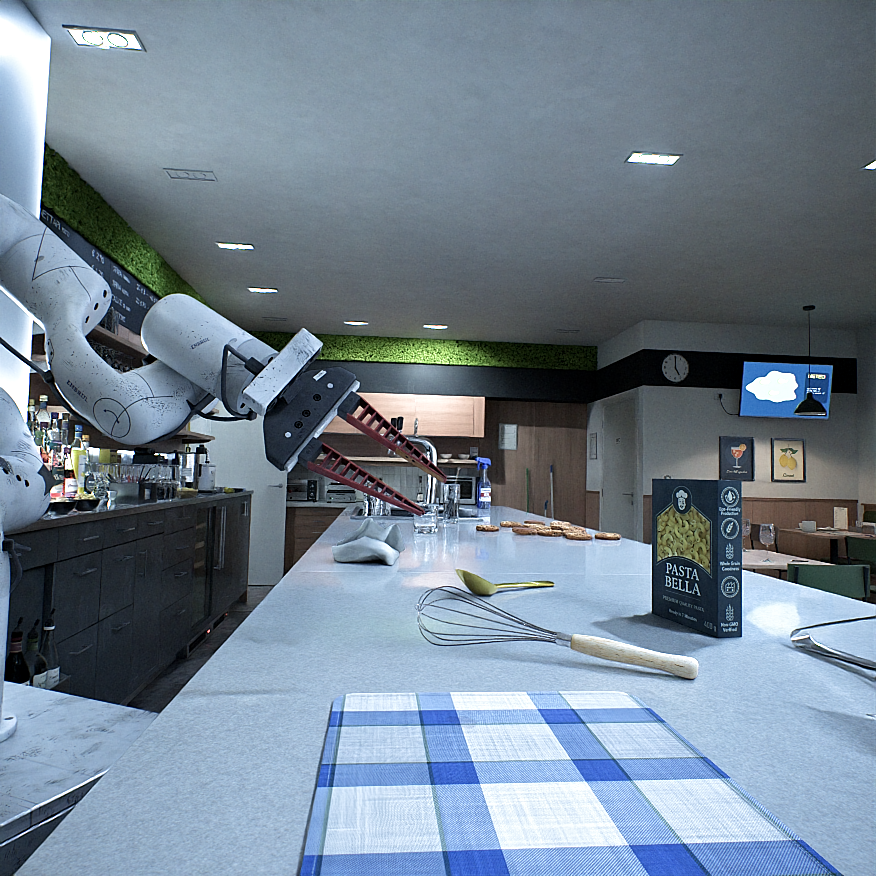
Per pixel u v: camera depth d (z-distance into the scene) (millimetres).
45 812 562
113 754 659
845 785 391
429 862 298
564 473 7849
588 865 299
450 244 4370
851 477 6410
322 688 542
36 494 764
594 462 7606
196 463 4692
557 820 337
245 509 5304
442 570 1224
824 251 4328
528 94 2632
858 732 475
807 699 545
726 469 6279
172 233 4292
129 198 3748
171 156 3230
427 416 7392
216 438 6442
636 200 3608
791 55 2352
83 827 325
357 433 7652
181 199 3745
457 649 674
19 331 2208
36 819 555
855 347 6497
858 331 6473
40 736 698
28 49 2211
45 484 787
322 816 336
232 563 5022
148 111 2826
